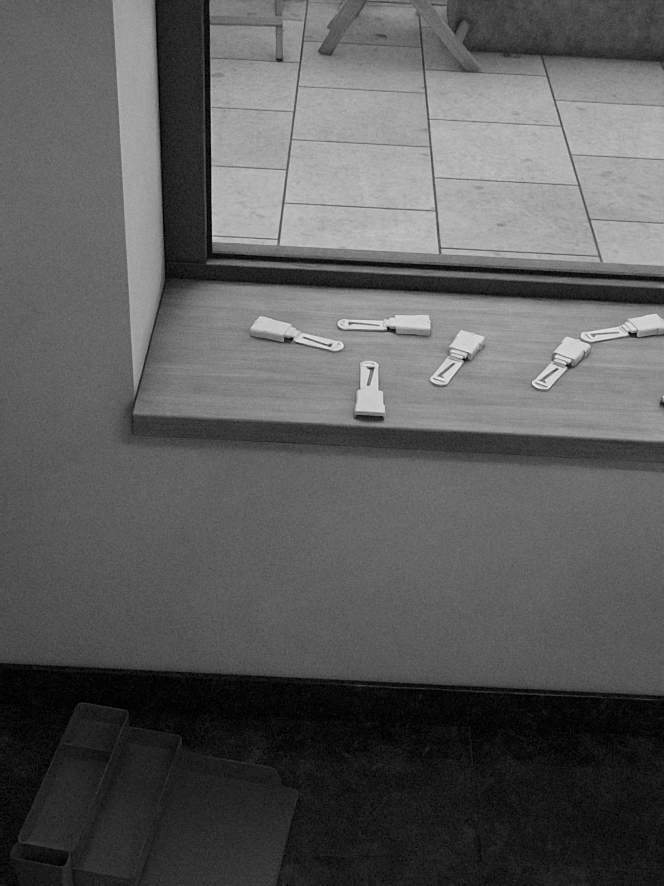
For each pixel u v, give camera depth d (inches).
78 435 66.18
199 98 68.17
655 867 70.82
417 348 69.80
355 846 70.97
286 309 72.38
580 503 68.13
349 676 76.38
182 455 66.80
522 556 70.44
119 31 54.85
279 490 68.05
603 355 70.13
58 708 77.78
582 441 64.14
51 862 65.33
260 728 77.29
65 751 70.71
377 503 68.43
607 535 69.41
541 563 70.71
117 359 63.35
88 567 71.63
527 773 75.55
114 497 68.58
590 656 74.93
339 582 71.89
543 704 76.82
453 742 77.13
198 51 66.66
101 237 59.36
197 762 73.60
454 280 74.36
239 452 66.61
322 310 72.48
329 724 77.79
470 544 70.01
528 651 74.80
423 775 75.07
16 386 64.44
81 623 74.24
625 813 73.60
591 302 74.61
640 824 73.05
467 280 74.34
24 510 69.26
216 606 73.20
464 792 74.24
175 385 65.92
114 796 70.63
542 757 76.55
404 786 74.38
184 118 68.85
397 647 74.84
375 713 77.61
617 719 77.46
